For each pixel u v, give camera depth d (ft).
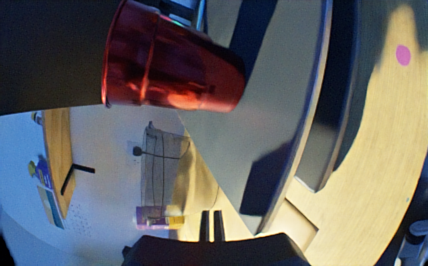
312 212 0.577
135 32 0.298
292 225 0.651
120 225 2.181
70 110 1.455
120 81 0.310
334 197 0.500
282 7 0.397
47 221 1.215
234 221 1.057
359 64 0.470
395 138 0.292
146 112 2.055
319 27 0.292
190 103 0.447
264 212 0.363
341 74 0.433
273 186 0.355
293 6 0.360
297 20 0.347
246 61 0.526
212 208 1.355
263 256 0.202
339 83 0.439
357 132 0.461
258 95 0.454
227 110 0.545
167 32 0.356
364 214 0.348
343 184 0.477
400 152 0.260
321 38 0.301
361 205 0.374
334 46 0.460
